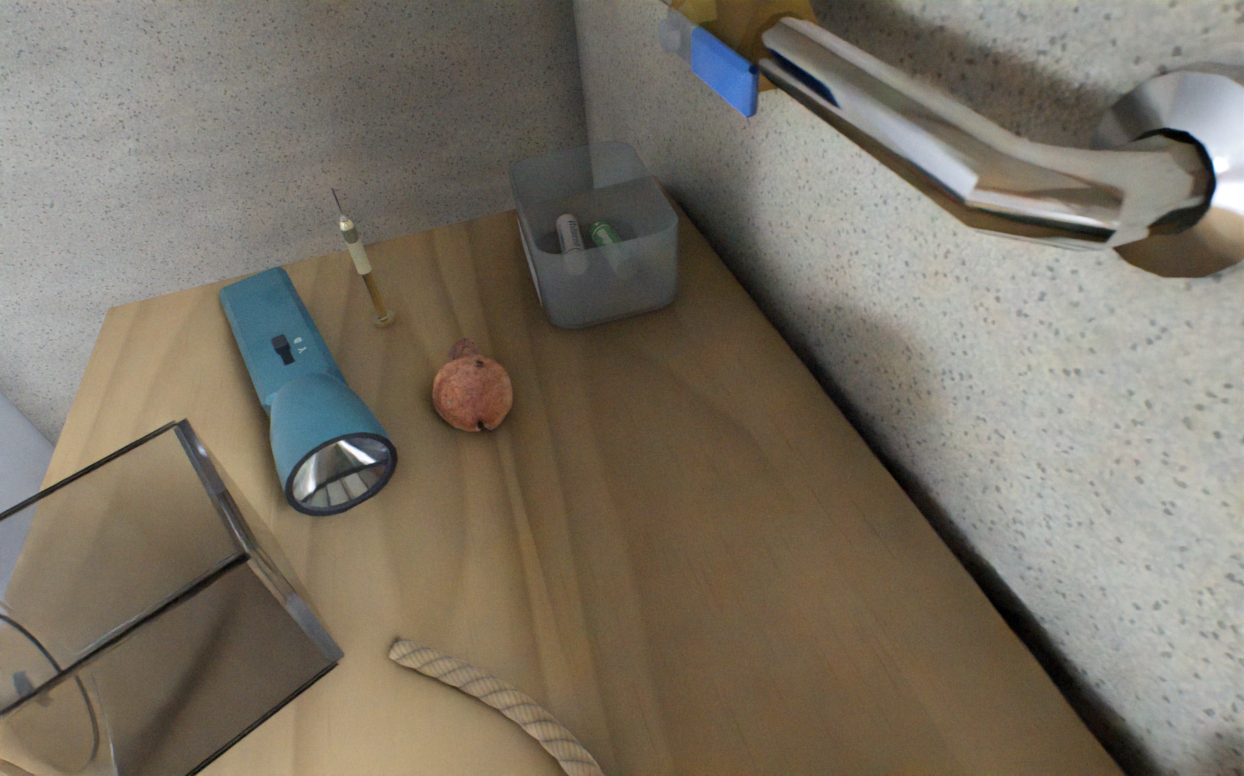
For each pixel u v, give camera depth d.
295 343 0.346
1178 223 0.150
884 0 0.236
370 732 0.237
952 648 0.241
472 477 0.314
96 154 0.597
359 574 0.283
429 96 0.653
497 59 0.651
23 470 0.703
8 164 0.581
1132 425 0.187
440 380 0.321
